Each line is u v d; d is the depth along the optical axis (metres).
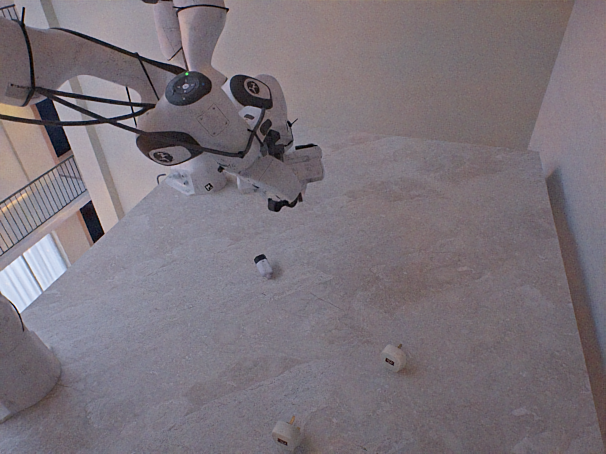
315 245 1.254
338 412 0.850
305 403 0.867
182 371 0.935
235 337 1.002
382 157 1.653
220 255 1.233
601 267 1.072
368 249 1.233
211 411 0.860
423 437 0.805
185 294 1.116
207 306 1.081
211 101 0.649
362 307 1.062
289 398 0.877
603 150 1.197
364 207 1.396
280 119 0.943
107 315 1.068
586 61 1.494
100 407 0.874
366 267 1.174
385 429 0.820
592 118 1.331
